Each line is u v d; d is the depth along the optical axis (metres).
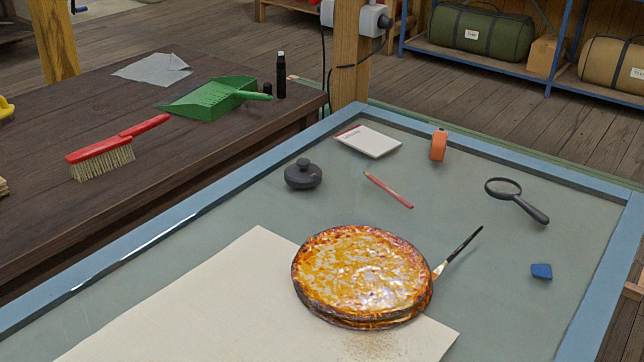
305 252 1.048
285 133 1.699
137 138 1.463
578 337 0.922
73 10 2.972
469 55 4.263
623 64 3.635
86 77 1.804
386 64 4.375
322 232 1.092
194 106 1.547
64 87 1.732
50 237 1.107
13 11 4.500
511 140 3.357
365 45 1.653
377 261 1.032
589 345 0.908
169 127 1.521
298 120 1.732
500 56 4.146
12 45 4.551
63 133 1.477
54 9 2.778
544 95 3.924
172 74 1.839
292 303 0.973
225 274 1.031
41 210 1.182
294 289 1.003
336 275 0.997
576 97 3.944
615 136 3.446
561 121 3.602
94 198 1.226
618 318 2.133
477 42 4.167
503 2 4.364
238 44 4.679
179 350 0.878
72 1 2.942
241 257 1.073
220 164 1.500
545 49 3.892
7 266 1.039
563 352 0.895
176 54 2.001
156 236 1.121
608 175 2.228
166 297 0.976
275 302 0.974
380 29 1.597
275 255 1.081
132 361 0.857
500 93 3.958
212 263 1.055
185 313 0.946
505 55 4.115
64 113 1.578
